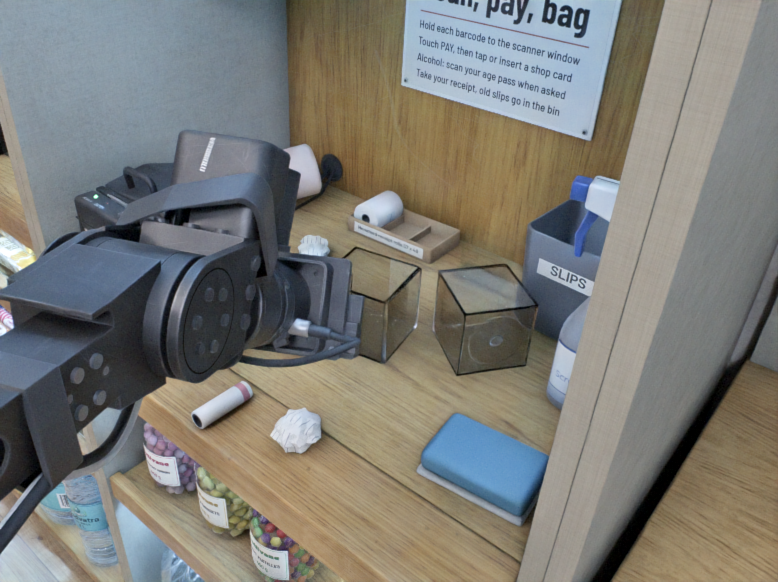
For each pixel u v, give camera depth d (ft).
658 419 1.565
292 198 1.292
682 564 1.696
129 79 2.647
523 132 2.602
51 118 2.465
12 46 2.266
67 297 0.848
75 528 4.748
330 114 3.212
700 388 2.050
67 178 2.604
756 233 1.670
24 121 2.394
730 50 0.876
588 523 1.382
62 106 2.480
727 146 0.998
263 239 1.153
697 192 0.977
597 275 1.137
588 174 2.502
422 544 1.712
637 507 1.957
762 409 2.187
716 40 0.882
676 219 1.013
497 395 2.185
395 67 2.861
